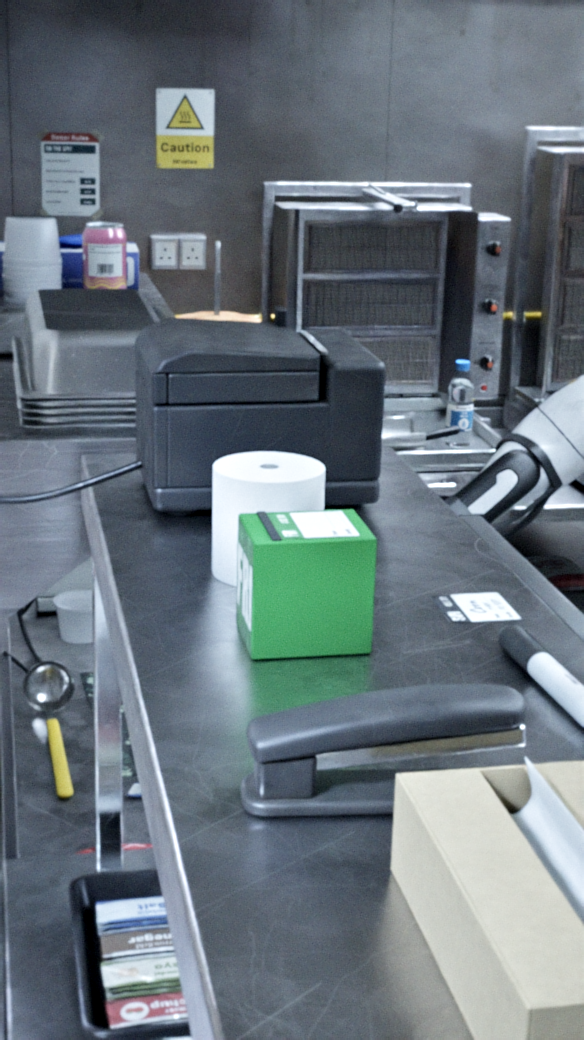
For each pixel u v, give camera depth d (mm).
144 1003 1226
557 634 981
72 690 2164
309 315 3877
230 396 1169
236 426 1177
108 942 1322
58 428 1502
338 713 735
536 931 561
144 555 1109
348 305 3881
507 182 4093
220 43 3830
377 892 676
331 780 760
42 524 1555
